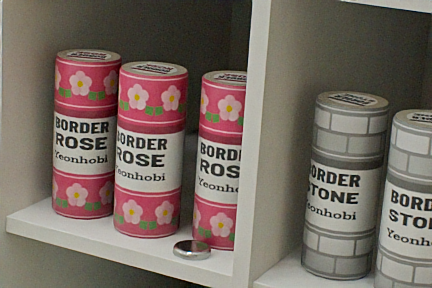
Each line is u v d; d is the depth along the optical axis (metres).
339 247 1.043
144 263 1.093
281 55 0.998
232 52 1.597
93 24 1.251
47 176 1.223
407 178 0.971
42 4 1.153
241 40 1.586
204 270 1.062
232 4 1.577
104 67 1.127
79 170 1.152
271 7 0.957
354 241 1.043
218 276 1.056
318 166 1.036
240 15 1.577
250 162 0.999
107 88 1.136
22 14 1.124
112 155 1.165
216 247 1.109
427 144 0.956
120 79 1.101
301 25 1.030
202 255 1.081
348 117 1.007
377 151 1.026
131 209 1.120
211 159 1.088
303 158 1.103
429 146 0.955
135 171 1.108
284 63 1.009
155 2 1.372
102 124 1.144
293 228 1.114
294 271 1.069
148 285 1.501
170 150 1.107
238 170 1.084
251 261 1.026
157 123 1.092
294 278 1.053
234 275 1.034
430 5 0.888
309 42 1.057
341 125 1.011
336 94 1.053
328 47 1.109
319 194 1.040
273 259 1.078
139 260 1.095
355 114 1.006
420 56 1.436
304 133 1.092
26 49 1.142
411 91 1.428
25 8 1.127
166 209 1.124
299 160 1.093
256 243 1.029
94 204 1.166
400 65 1.358
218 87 1.065
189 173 1.350
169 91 1.087
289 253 1.114
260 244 1.039
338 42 1.133
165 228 1.130
